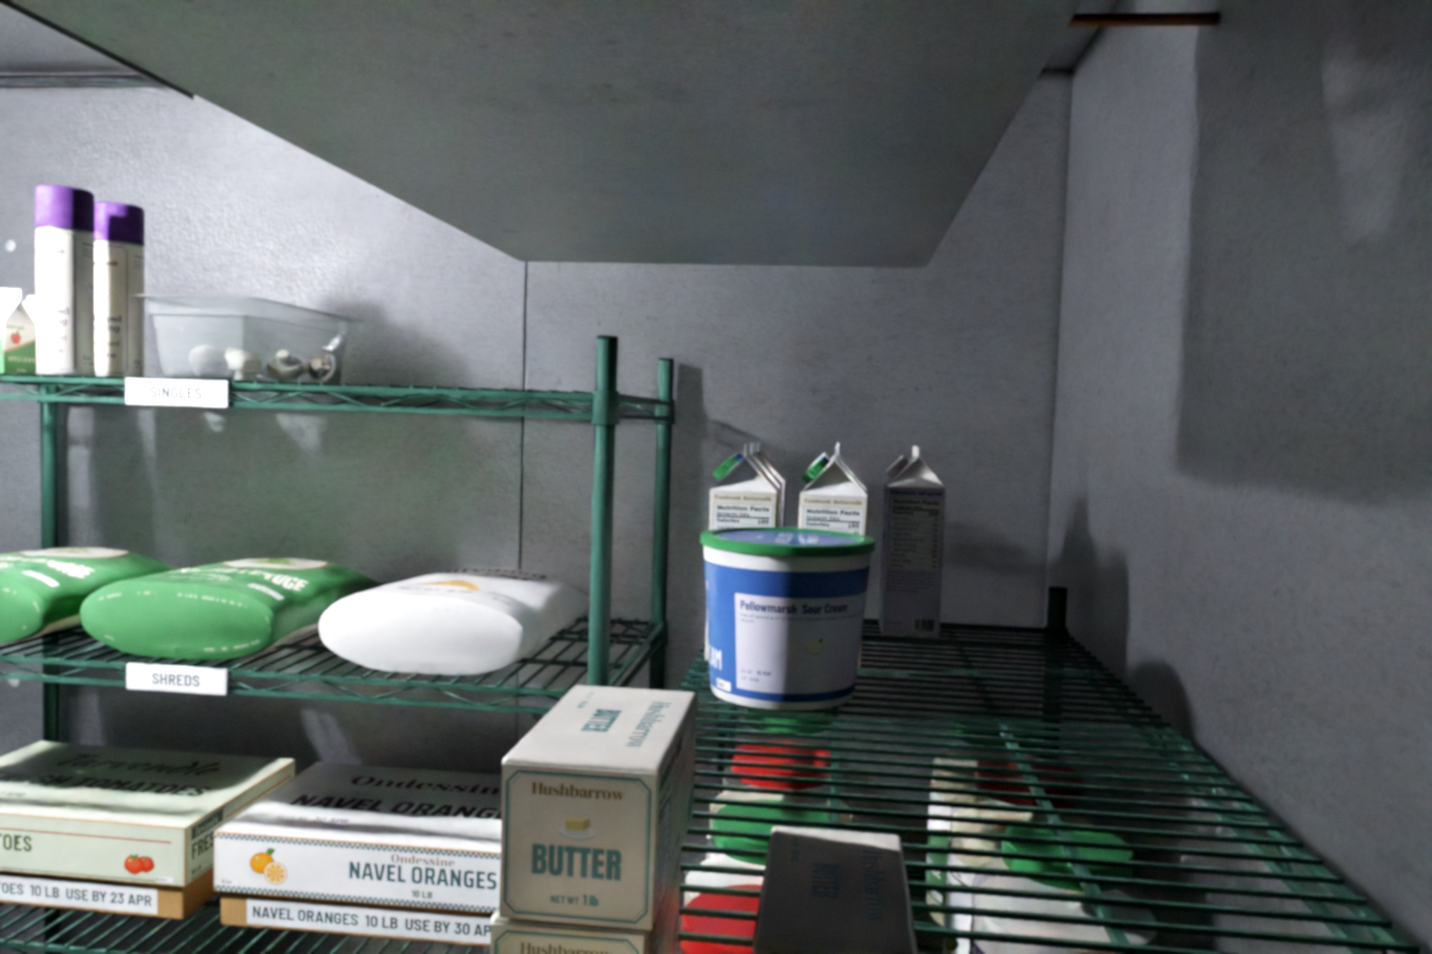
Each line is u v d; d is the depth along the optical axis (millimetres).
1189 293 1023
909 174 597
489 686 1270
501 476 1740
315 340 1763
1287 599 777
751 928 762
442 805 1526
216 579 1377
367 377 1756
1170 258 1087
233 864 1408
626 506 1720
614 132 529
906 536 1333
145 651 1347
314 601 1421
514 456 1736
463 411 1252
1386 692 635
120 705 1843
